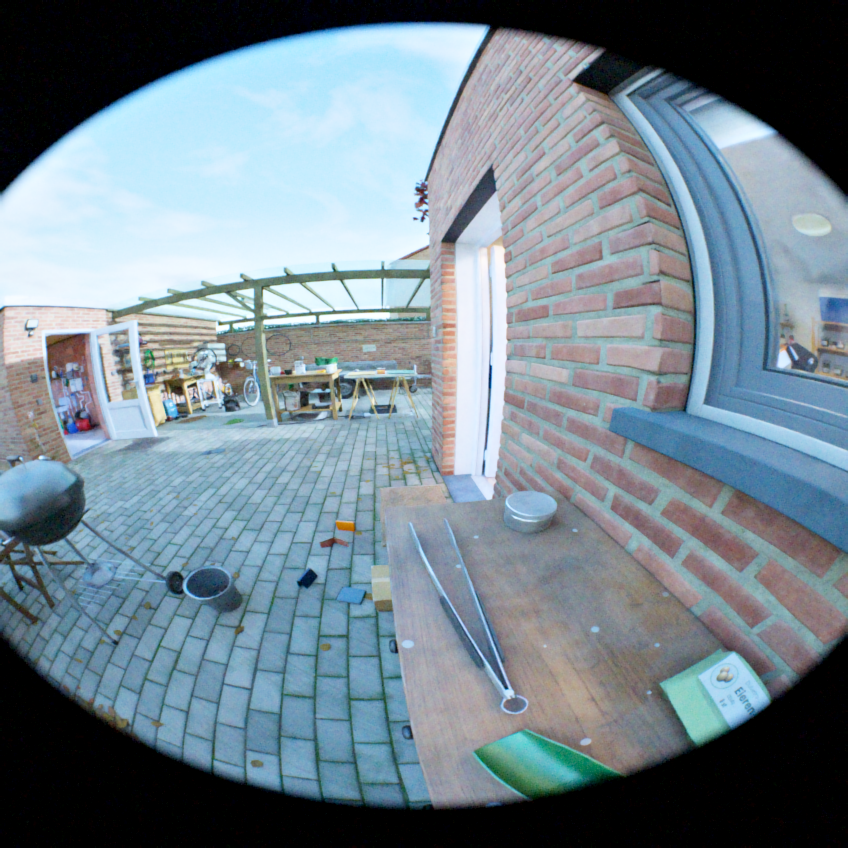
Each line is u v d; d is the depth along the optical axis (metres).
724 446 0.207
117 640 0.324
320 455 2.616
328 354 6.640
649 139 0.148
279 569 1.087
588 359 0.501
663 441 0.299
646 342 0.353
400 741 0.224
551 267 0.546
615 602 0.265
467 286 1.699
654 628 0.192
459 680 0.173
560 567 0.366
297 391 3.787
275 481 2.042
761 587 0.117
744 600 0.127
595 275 0.417
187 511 1.469
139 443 2.749
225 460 2.403
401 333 6.696
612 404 0.450
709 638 0.130
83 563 0.661
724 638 0.113
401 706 0.395
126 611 0.516
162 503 1.508
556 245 0.500
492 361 1.855
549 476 0.672
